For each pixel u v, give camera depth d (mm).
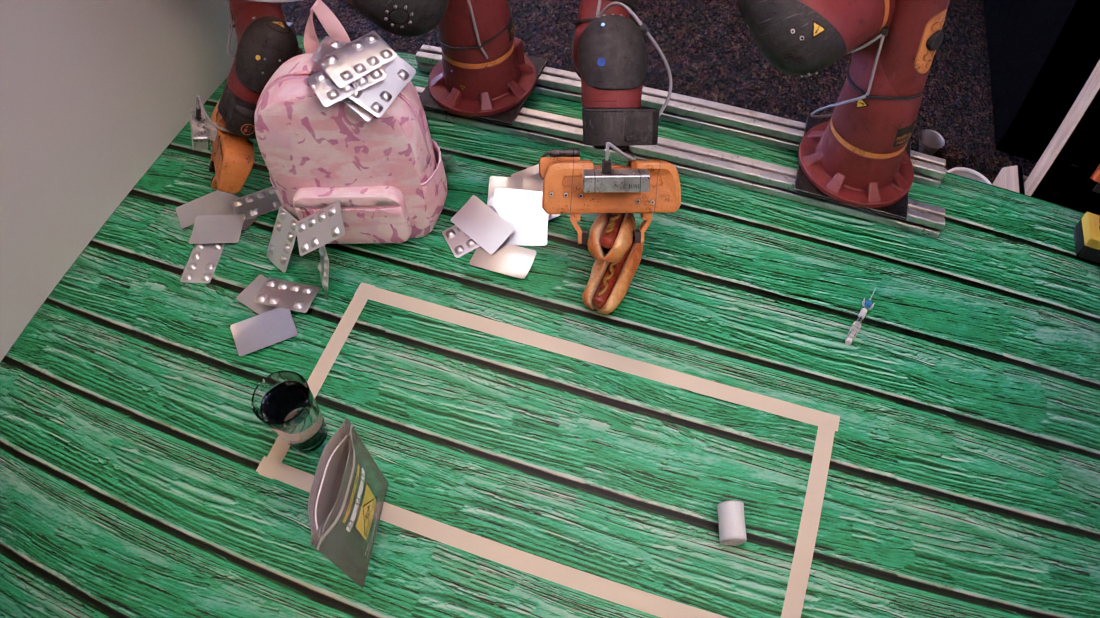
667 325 1135
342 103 992
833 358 1092
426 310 1164
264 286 1191
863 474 989
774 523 958
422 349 1125
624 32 955
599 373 1093
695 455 1016
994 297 1142
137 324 1169
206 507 993
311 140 1046
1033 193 1961
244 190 1326
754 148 1340
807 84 2739
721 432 1034
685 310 1148
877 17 954
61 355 1140
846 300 1149
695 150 1284
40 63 1060
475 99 1346
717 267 1192
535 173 1307
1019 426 1015
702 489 989
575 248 1222
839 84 2738
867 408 1044
